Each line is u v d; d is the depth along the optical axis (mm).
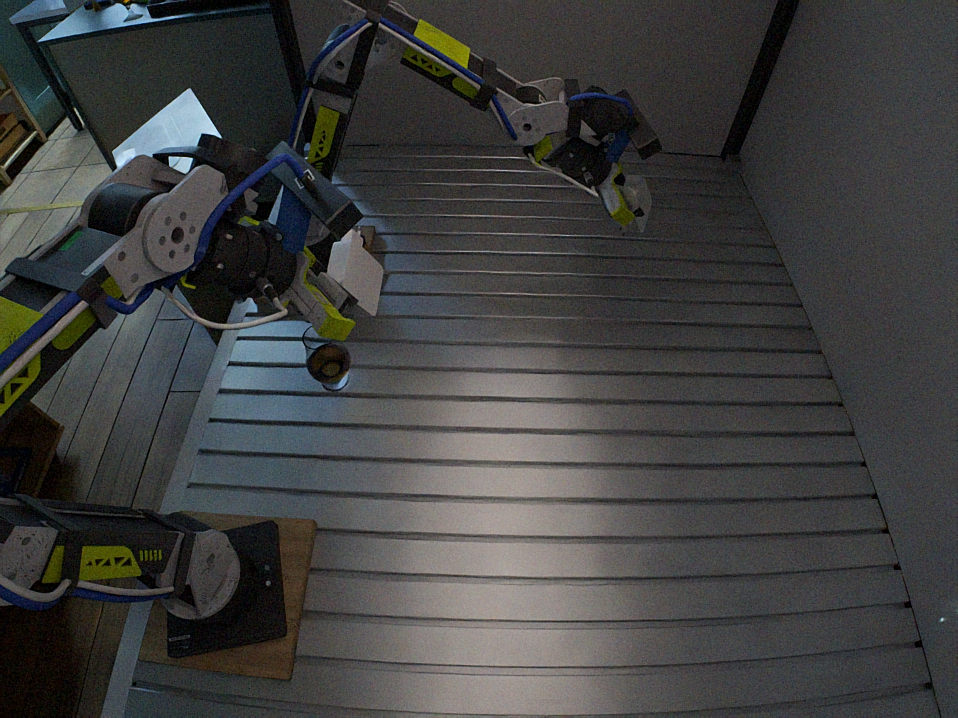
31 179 2419
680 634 573
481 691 543
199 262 388
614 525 653
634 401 768
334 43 527
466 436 731
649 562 624
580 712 528
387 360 808
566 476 694
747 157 1063
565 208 1022
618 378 785
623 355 811
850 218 734
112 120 1755
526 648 570
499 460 709
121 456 1504
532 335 835
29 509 327
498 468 702
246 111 1772
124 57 1562
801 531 639
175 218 332
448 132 1132
